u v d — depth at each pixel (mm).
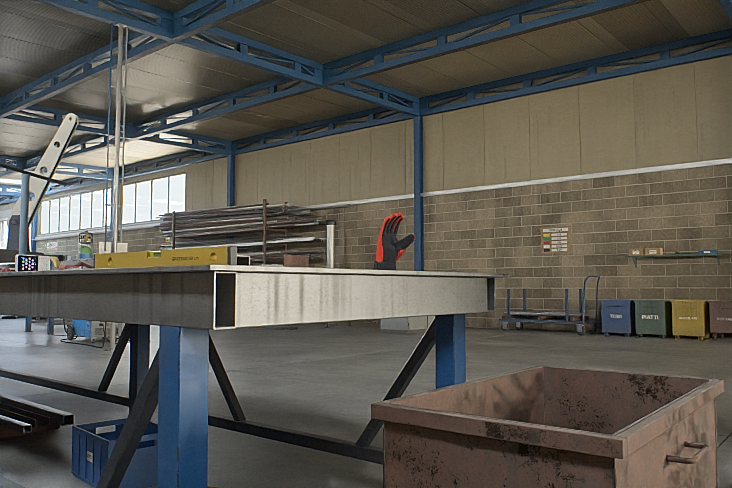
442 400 1445
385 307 1743
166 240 20102
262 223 15863
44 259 2011
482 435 1121
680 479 1303
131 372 3550
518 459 1098
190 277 1358
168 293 1408
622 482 1022
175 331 1384
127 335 3664
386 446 1279
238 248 17417
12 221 4292
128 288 1515
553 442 1038
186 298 1364
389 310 1756
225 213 16803
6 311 1969
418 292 1867
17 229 4306
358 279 1660
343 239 15294
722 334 9929
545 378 1859
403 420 1231
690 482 1367
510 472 1106
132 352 3552
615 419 1726
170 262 1602
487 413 1601
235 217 16535
